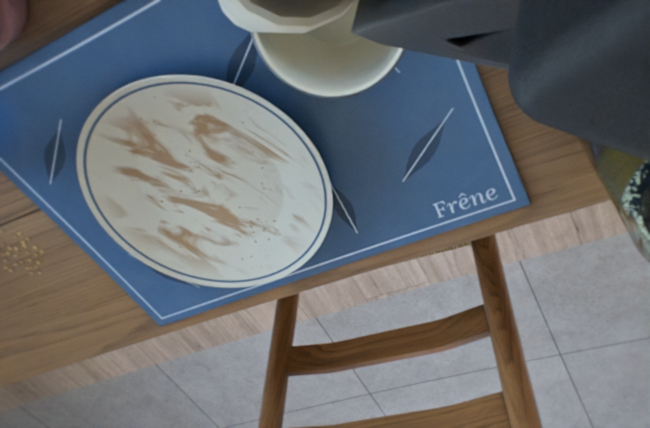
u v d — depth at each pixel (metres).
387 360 0.782
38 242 0.531
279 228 0.477
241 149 0.435
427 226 0.470
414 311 1.606
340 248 0.494
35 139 0.456
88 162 0.445
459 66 0.385
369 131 0.421
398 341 0.792
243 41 0.389
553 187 0.441
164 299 0.556
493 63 0.054
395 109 0.408
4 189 0.497
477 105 0.400
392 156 0.432
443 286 1.536
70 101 0.432
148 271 0.534
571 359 1.657
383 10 0.053
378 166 0.439
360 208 0.465
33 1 0.394
